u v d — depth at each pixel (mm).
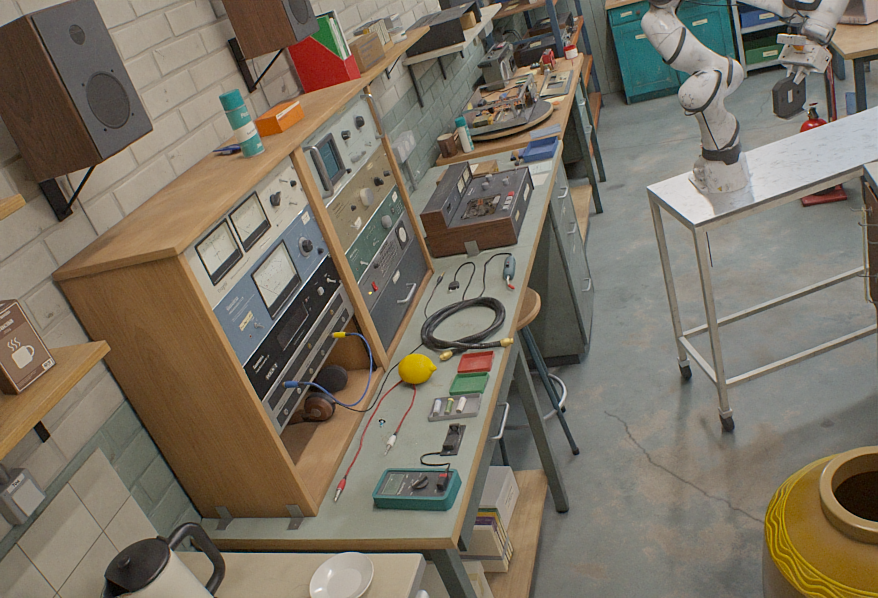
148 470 1521
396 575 1277
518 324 2405
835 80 5067
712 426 2558
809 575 1363
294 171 1684
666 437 2588
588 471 2570
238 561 1433
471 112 3535
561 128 3274
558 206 2920
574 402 2929
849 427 2333
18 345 1134
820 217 3533
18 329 1136
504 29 5144
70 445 1343
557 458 2679
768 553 1474
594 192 4325
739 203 2177
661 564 2130
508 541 2109
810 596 1344
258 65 2167
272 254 1565
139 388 1457
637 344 3129
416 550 1522
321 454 1679
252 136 1630
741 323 3015
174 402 1451
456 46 3168
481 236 2378
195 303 1295
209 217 1334
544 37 4548
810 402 2494
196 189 1548
